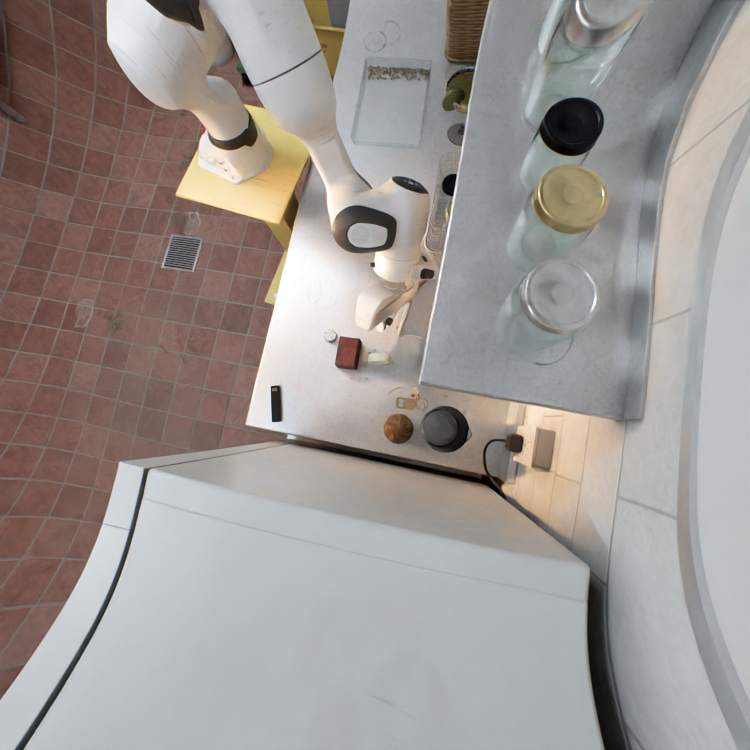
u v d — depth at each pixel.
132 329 2.036
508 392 0.462
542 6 0.542
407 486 0.699
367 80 1.128
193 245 2.080
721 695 0.316
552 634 0.389
